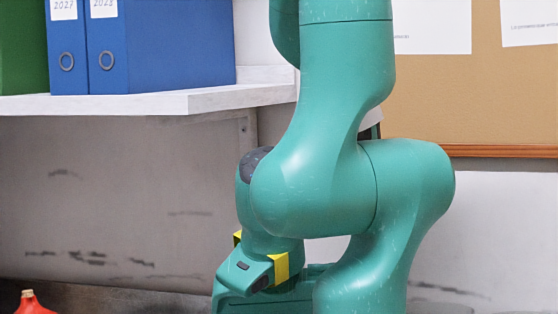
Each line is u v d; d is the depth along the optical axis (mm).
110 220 2221
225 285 1695
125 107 1792
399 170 1411
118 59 1793
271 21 1622
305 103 1405
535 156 1768
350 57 1380
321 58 1390
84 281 2269
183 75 1903
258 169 1396
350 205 1384
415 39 1852
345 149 1379
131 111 1787
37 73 1988
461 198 1855
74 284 2238
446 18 1822
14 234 2350
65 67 1847
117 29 1788
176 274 2155
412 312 1919
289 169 1368
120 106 1796
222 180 2082
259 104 1892
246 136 2017
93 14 1809
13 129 2322
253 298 1763
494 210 1829
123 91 1794
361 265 1428
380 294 1407
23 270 2348
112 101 1803
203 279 2126
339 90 1382
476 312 1862
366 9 1381
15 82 1946
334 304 1413
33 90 1981
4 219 2360
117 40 1790
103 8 1797
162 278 2173
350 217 1392
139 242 2191
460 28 1812
